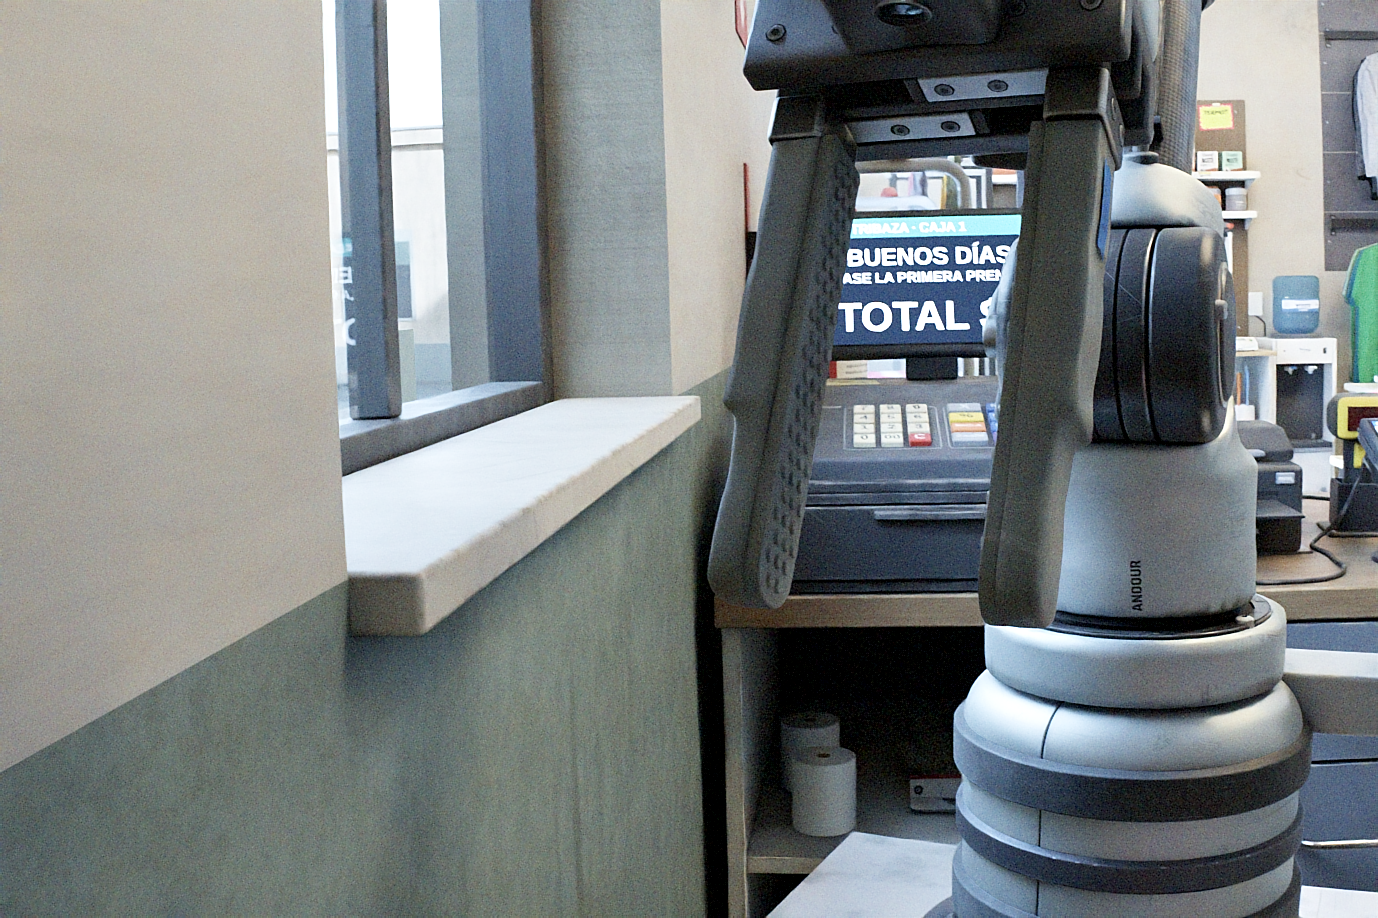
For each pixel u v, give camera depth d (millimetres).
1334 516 1536
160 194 329
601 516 886
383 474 711
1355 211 6491
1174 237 449
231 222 368
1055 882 478
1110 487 477
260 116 386
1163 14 525
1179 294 434
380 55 820
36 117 275
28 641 270
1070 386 243
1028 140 269
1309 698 504
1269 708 480
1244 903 472
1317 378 6405
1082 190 257
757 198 2252
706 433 1473
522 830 667
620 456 816
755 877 1503
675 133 1269
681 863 1227
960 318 1562
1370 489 1505
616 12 1192
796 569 1323
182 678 335
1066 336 247
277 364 398
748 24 2147
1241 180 6533
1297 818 493
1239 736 466
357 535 523
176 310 337
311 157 424
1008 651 504
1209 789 458
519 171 1177
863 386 1507
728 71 1798
